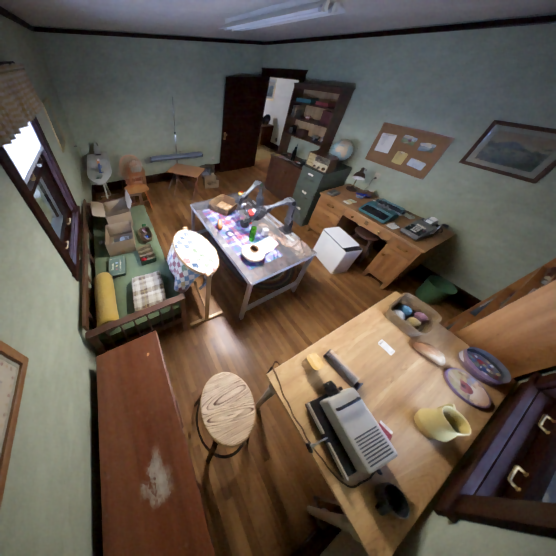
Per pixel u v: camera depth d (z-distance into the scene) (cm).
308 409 107.8
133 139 400.8
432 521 84.2
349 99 290.8
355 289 256.2
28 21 240.0
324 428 102.6
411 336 141.7
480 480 85.3
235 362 191.9
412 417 109.6
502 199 196.8
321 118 322.5
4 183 103.9
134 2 151.0
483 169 201.6
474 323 138.2
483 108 193.6
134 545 91.0
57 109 286.9
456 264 236.8
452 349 136.2
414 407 112.8
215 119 448.8
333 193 291.0
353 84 285.1
